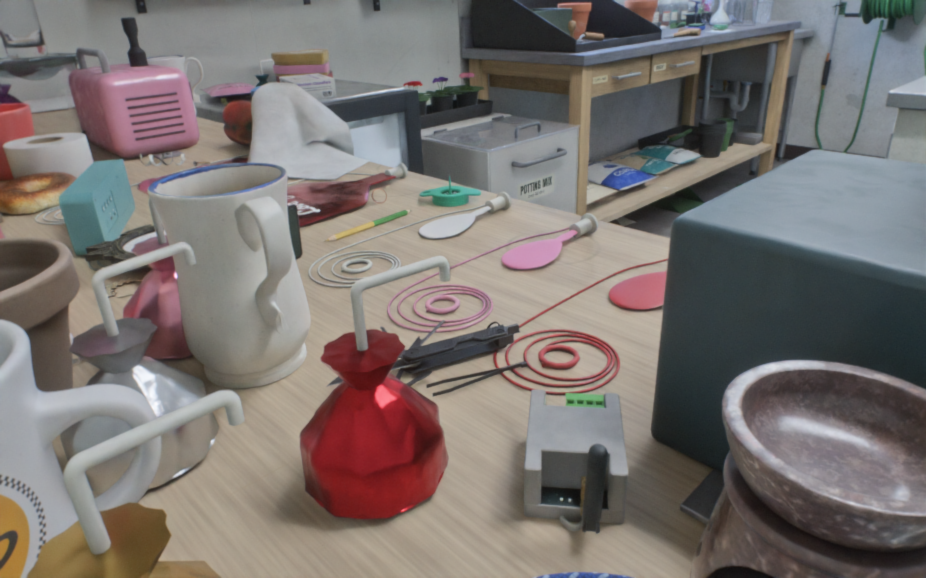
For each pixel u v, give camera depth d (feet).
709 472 1.094
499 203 2.356
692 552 0.943
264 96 3.135
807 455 0.705
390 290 1.802
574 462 1.014
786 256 0.881
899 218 0.949
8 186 2.635
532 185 7.309
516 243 2.095
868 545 0.584
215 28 6.511
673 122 13.505
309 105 3.213
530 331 1.561
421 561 0.946
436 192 2.504
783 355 0.929
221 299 1.275
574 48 7.672
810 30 12.981
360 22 7.654
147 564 0.647
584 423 1.068
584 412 1.095
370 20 7.742
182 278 1.290
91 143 3.661
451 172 7.158
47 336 1.184
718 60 13.063
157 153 3.482
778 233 0.911
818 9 13.002
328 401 1.046
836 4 12.746
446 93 7.974
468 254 2.024
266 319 1.312
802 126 13.925
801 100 13.774
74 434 1.069
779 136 14.336
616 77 8.103
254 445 1.204
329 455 0.994
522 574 0.919
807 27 13.248
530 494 0.994
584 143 8.039
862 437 0.721
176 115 3.446
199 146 3.634
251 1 6.689
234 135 3.489
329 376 1.411
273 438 1.221
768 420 0.741
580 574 0.895
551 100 10.514
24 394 0.751
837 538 0.594
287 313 1.353
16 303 1.088
